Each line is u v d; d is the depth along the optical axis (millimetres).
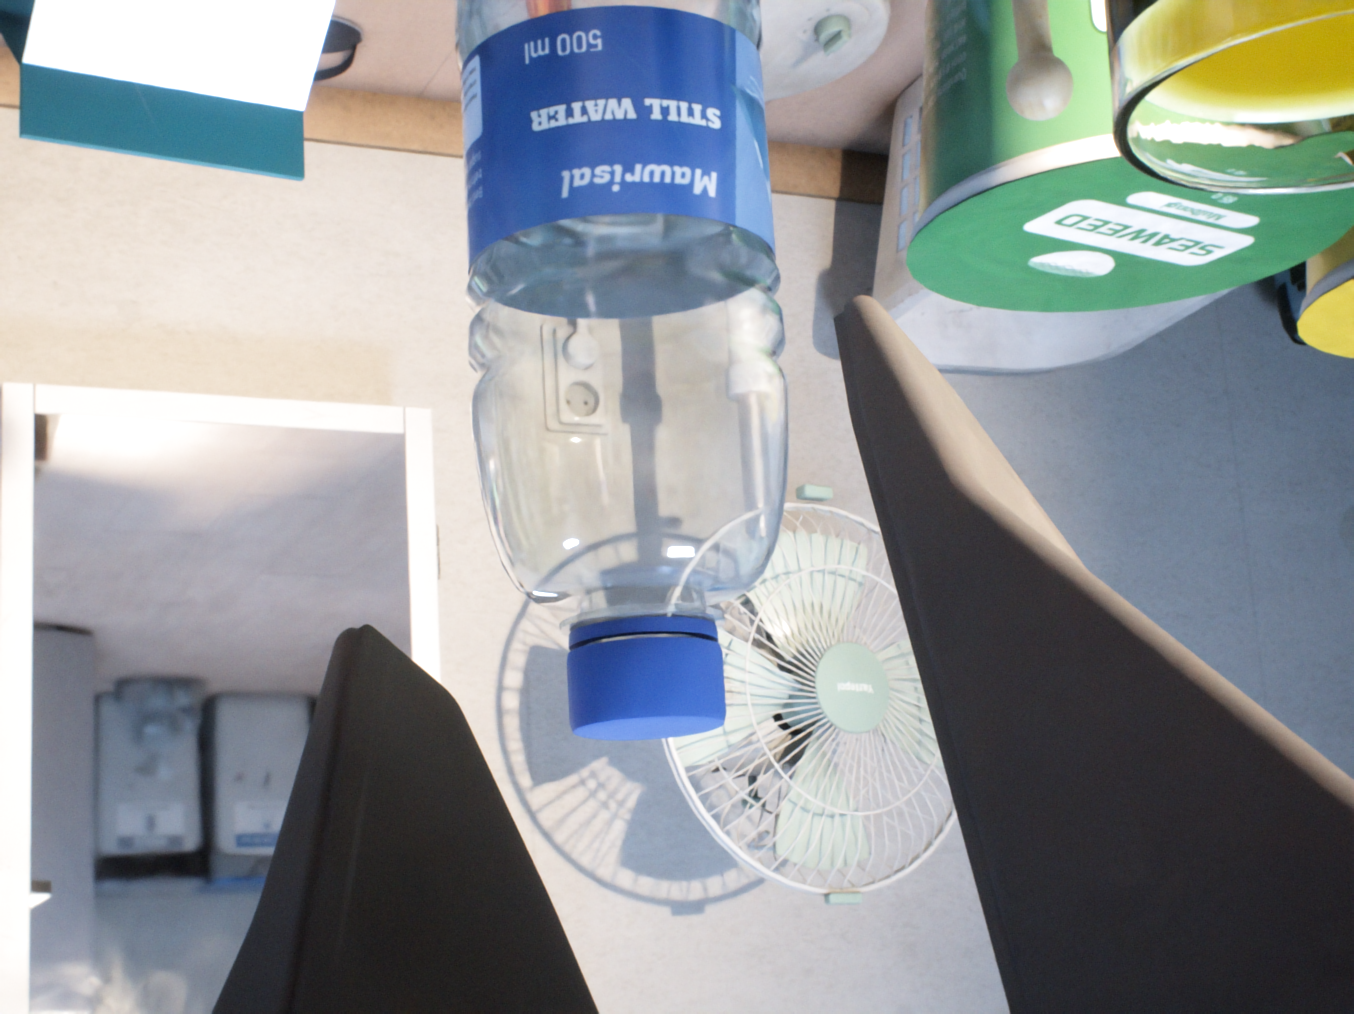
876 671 1943
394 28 2170
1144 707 113
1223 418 2688
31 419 1967
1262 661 2625
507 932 170
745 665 1872
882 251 2367
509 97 436
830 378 2470
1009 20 464
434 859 167
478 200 441
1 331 2101
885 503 140
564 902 2196
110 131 403
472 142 446
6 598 1921
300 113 424
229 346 2190
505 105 437
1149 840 107
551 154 428
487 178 439
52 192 2153
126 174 2189
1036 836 112
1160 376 2663
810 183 2509
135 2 399
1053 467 2566
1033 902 110
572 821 2220
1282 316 2618
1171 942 102
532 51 435
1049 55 401
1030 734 117
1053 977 106
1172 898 104
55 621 1936
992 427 2545
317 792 162
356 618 2049
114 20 399
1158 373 2663
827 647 1982
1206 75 345
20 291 2117
